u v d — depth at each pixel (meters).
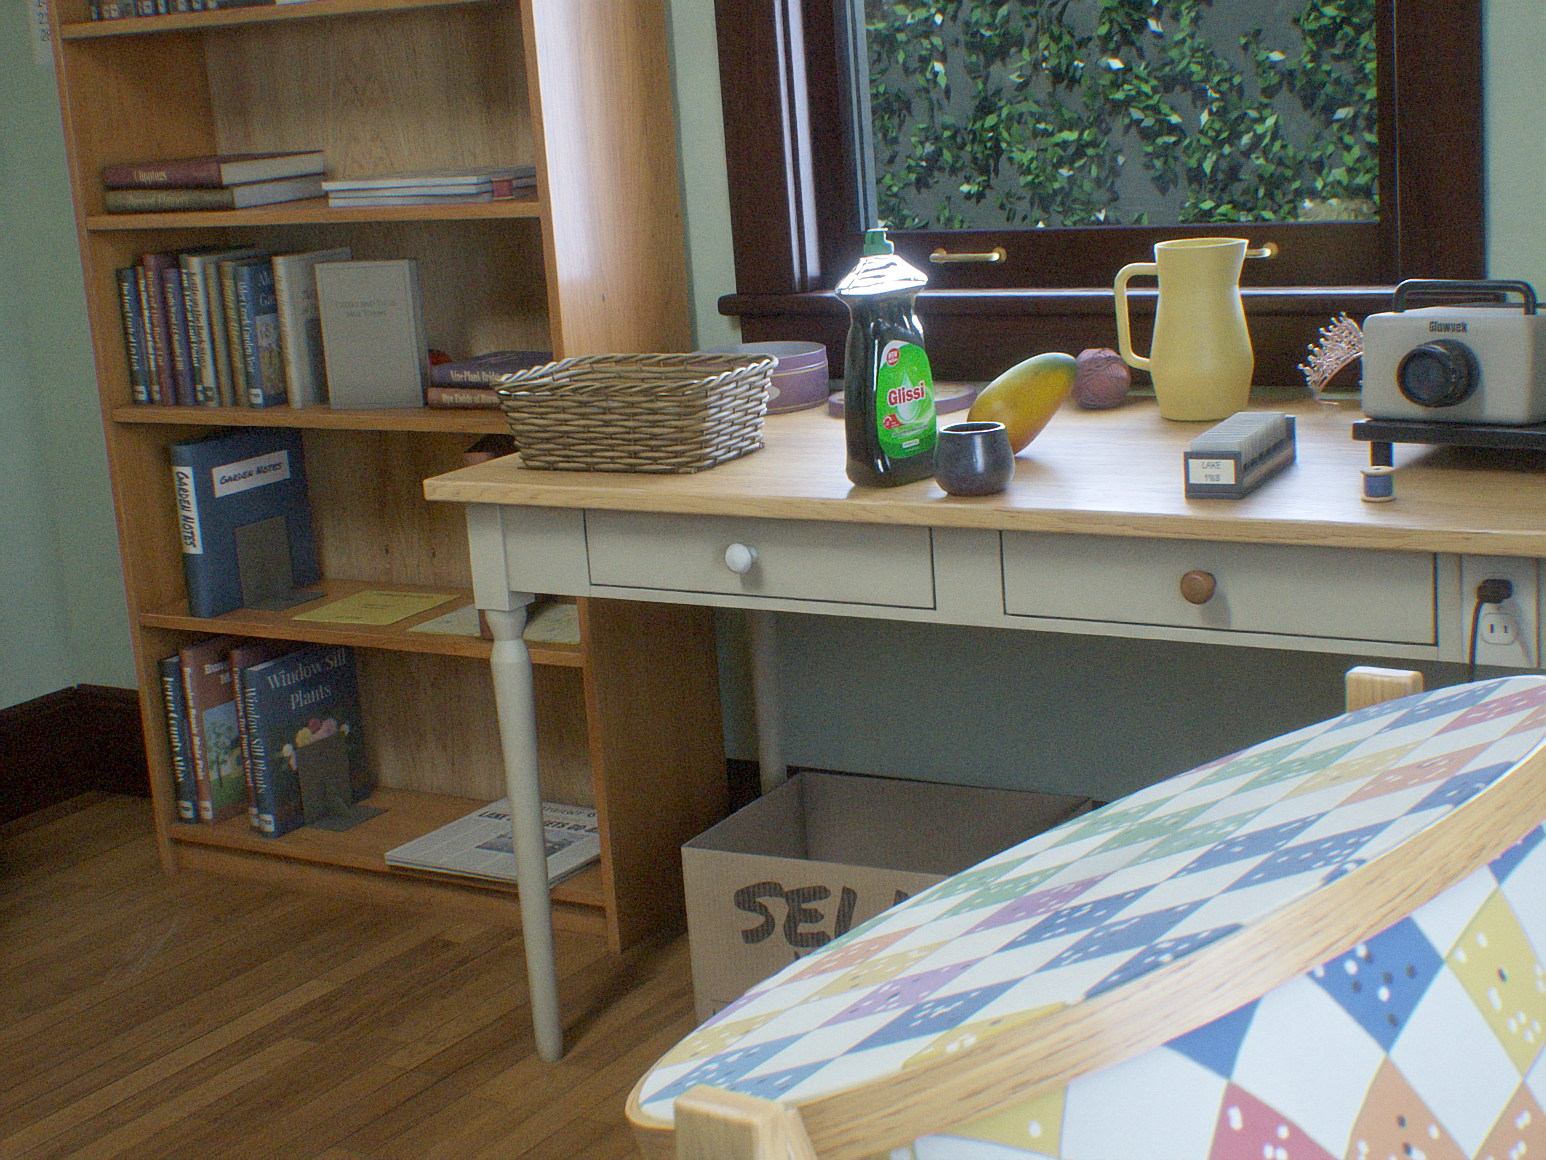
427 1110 2.949
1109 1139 0.954
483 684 3.819
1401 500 2.361
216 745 3.836
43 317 4.220
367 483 3.857
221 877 3.850
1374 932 0.993
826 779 3.282
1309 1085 0.976
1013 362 3.210
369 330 3.480
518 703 2.953
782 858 2.963
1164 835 1.280
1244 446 2.448
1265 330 3.013
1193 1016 0.957
